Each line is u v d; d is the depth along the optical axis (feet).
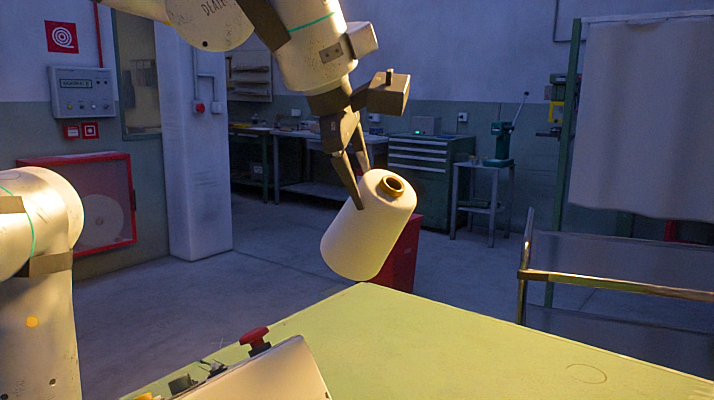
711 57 8.620
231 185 25.004
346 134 2.250
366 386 3.151
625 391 3.160
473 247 16.011
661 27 8.946
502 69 17.024
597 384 3.226
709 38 8.560
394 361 3.438
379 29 19.507
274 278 13.211
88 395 8.255
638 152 9.461
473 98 17.771
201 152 14.030
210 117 14.101
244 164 25.214
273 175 22.155
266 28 1.972
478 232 17.660
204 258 14.630
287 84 2.176
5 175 2.019
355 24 2.168
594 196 9.840
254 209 20.354
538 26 16.153
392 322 3.998
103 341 9.939
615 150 9.643
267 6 1.941
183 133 13.535
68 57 12.004
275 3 1.961
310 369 2.198
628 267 5.648
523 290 5.463
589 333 6.487
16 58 11.204
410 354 3.530
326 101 2.199
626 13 14.728
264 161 20.939
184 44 13.176
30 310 2.023
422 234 17.311
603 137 9.600
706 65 8.646
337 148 2.213
